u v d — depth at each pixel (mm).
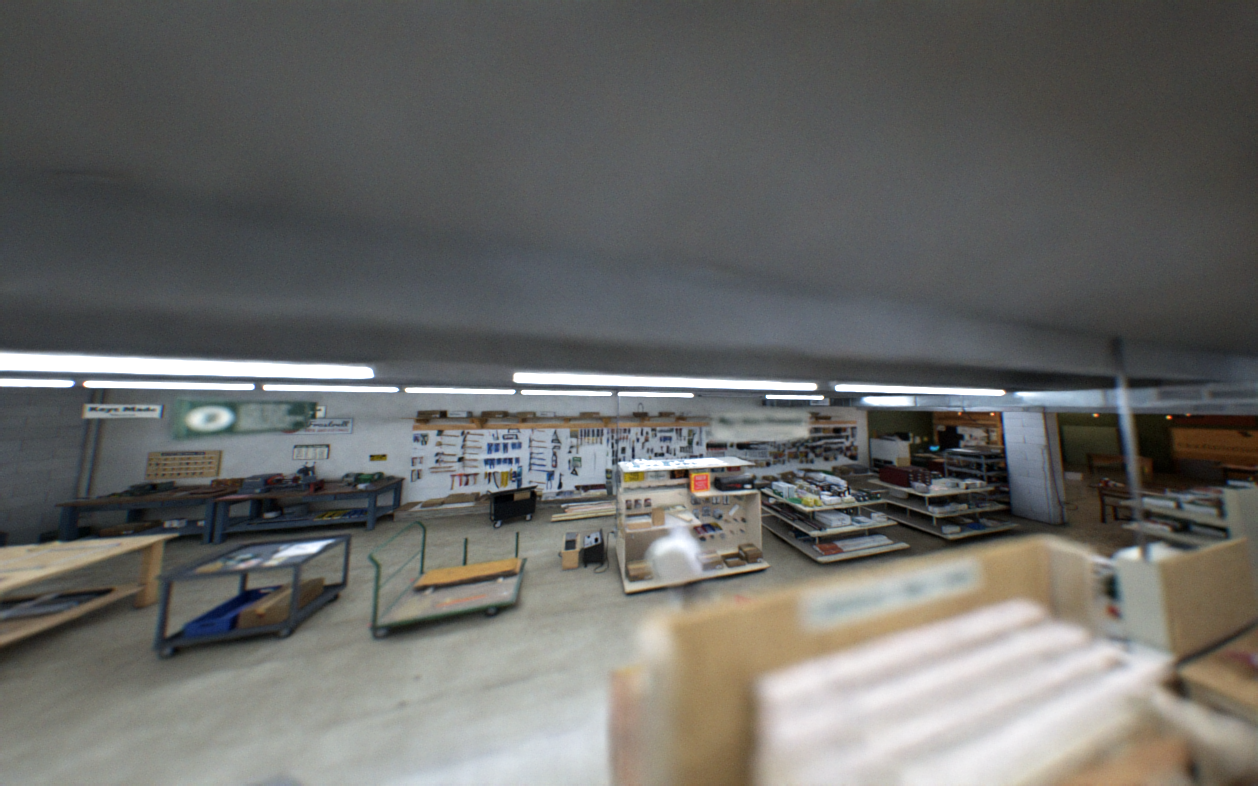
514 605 2324
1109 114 360
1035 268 755
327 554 3097
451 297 649
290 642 1949
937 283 850
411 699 1577
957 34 284
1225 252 673
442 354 1355
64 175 464
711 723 608
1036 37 286
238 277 551
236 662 1796
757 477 5954
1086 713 565
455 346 1367
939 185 476
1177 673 1180
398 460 4339
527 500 3986
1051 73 316
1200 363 1735
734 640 637
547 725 1453
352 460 4186
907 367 2200
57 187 477
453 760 1307
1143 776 578
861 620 737
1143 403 1959
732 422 1344
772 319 885
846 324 966
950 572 828
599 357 1556
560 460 4933
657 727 491
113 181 477
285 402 1650
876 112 359
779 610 674
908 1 261
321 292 586
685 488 3064
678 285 793
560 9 268
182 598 2383
